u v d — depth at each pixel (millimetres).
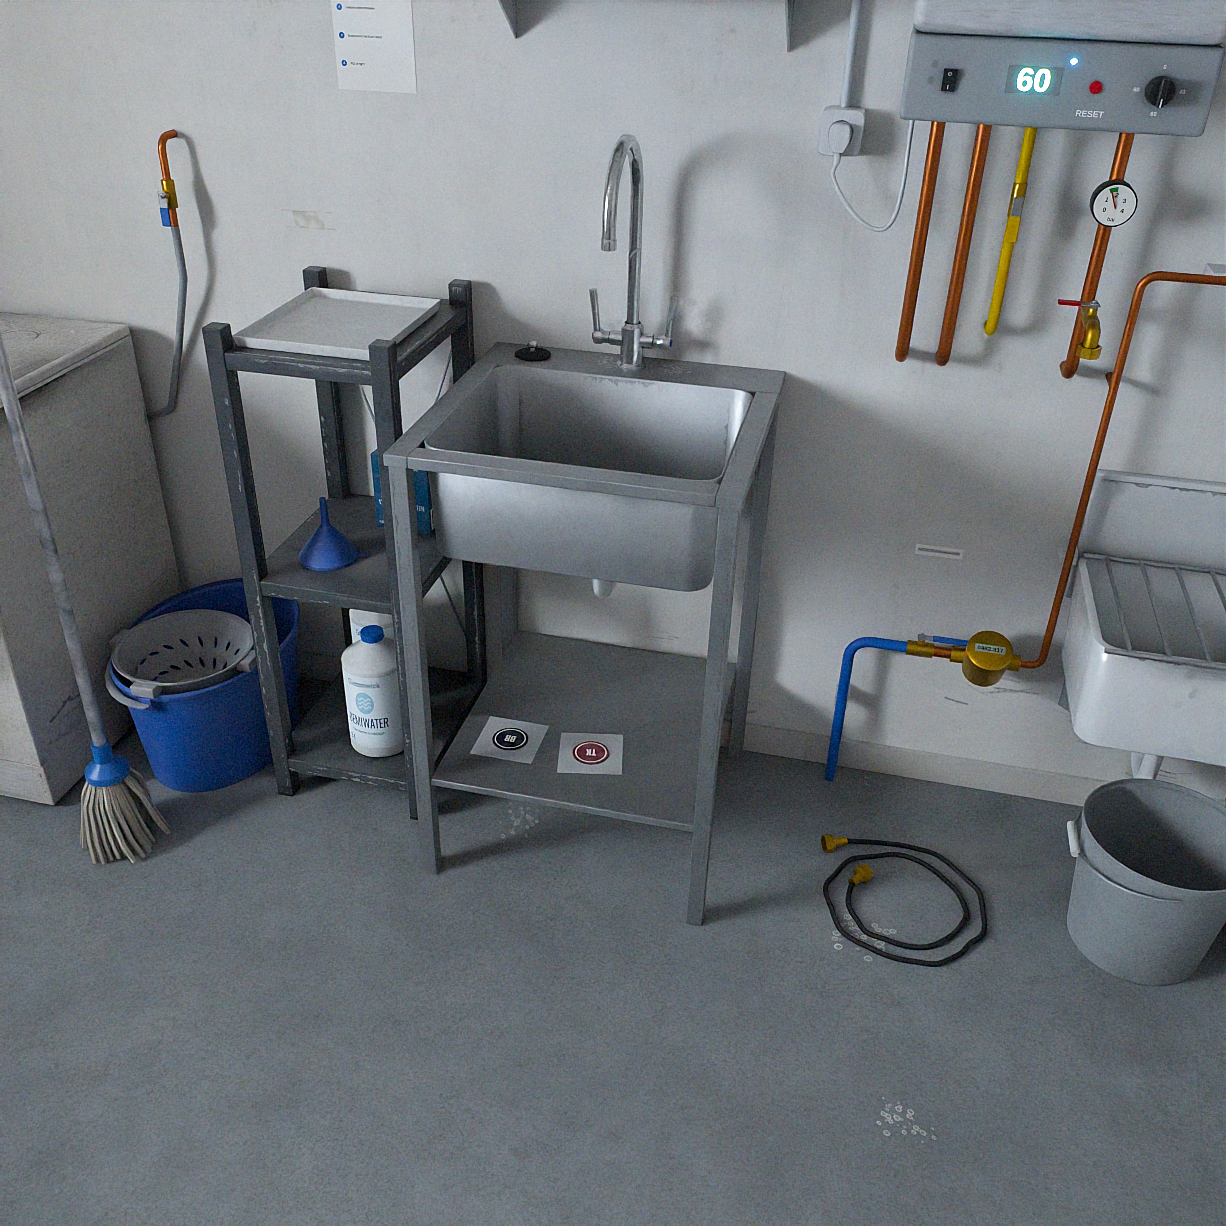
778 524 2316
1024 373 2052
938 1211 1698
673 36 1913
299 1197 1696
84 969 2043
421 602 1959
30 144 2287
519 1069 1888
